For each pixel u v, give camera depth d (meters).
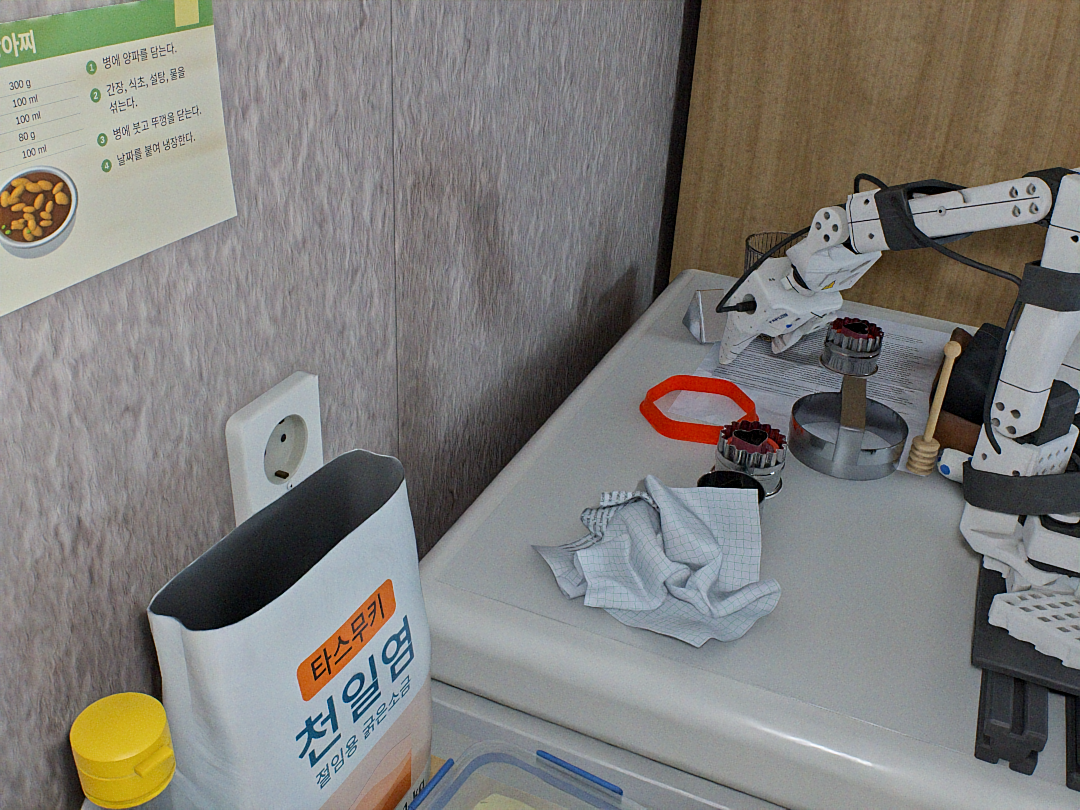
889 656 0.603
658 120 1.134
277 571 0.488
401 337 0.697
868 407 0.831
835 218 0.627
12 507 0.416
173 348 0.485
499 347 0.864
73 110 0.395
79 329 0.427
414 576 0.507
